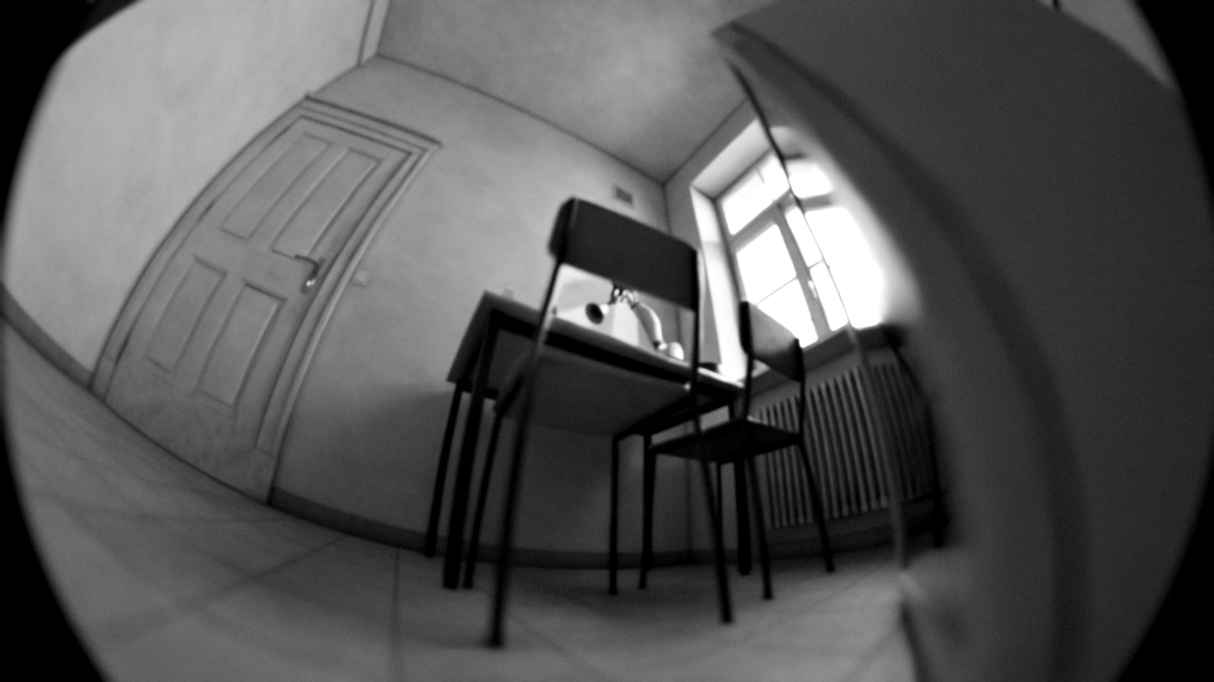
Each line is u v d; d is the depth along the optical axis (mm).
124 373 448
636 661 289
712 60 2326
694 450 1096
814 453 1408
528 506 1389
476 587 647
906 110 166
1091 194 54
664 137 3012
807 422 1471
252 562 245
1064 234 71
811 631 308
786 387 1788
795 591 587
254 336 985
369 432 1158
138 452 279
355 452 1089
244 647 82
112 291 393
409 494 1142
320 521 877
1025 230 91
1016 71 95
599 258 697
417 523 1104
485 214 2006
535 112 2811
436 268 1663
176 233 771
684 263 805
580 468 1613
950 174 132
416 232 1680
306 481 917
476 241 1881
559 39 2230
